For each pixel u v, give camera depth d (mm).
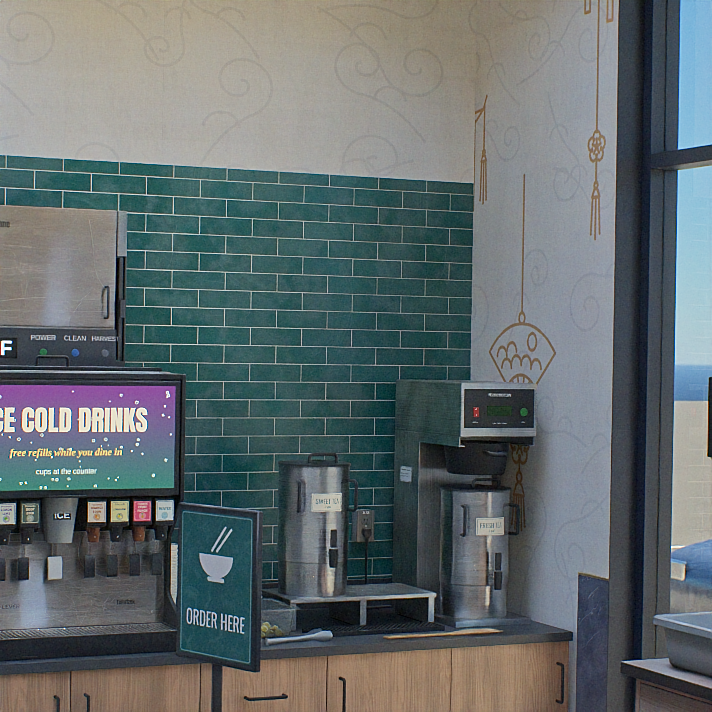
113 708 5496
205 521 4158
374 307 6709
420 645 5909
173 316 6382
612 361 5990
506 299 6639
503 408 6244
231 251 6470
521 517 6517
